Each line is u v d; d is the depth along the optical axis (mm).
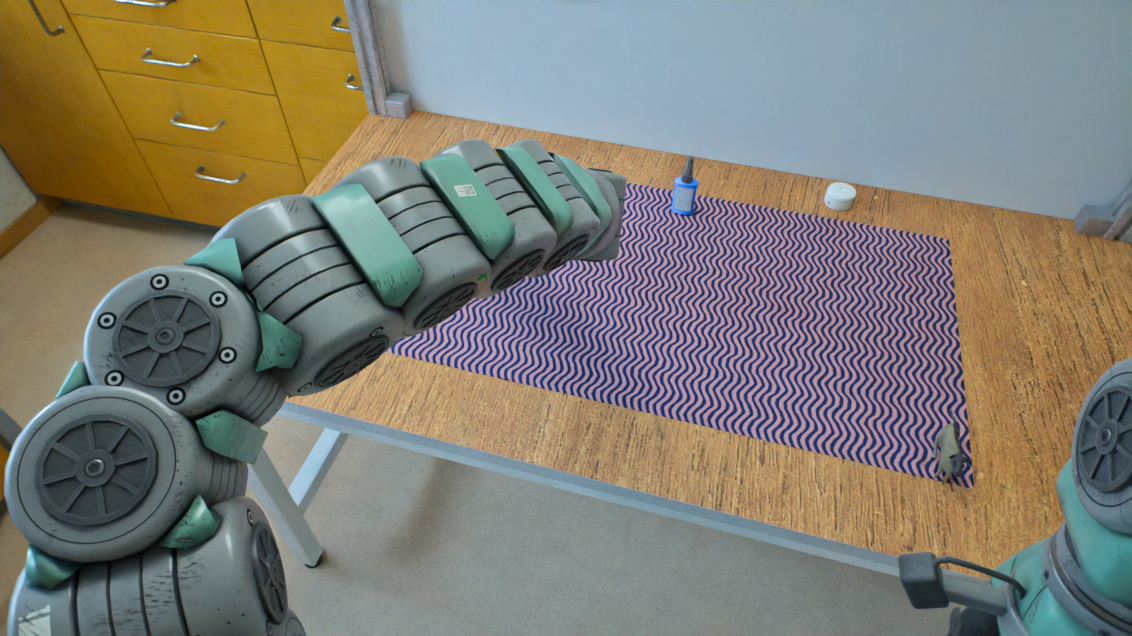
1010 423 950
